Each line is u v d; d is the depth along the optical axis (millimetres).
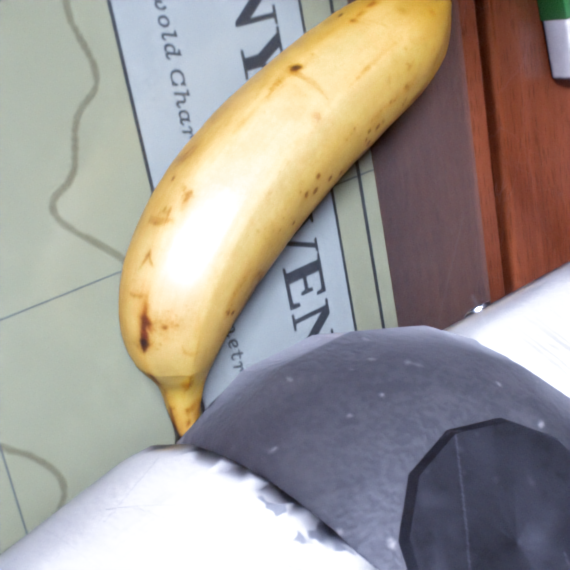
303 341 64
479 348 61
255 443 54
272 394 57
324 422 53
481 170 365
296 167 255
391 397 53
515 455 52
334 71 264
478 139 362
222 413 59
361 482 50
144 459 55
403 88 279
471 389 54
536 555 50
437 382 54
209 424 59
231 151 250
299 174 256
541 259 397
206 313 247
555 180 395
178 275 244
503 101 368
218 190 247
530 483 52
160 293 245
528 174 384
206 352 254
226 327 256
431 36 284
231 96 268
